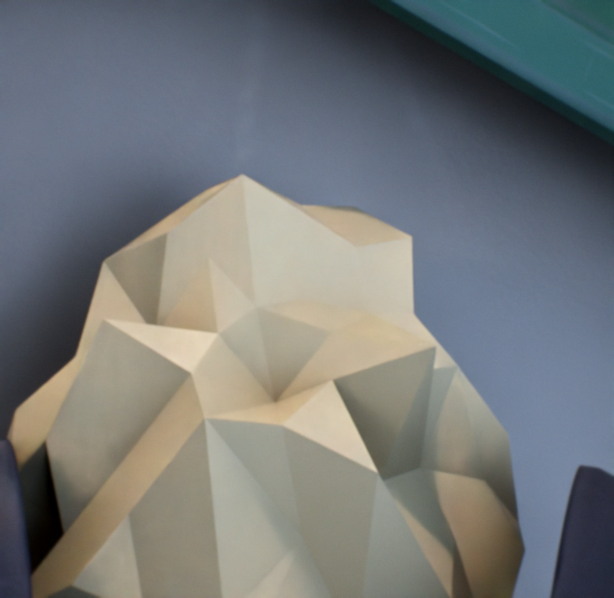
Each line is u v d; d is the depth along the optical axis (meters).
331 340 0.124
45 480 0.125
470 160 0.167
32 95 0.150
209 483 0.111
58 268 0.150
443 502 0.127
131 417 0.121
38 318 0.149
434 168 0.166
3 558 0.109
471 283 0.167
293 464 0.113
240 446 0.113
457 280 0.166
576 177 0.172
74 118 0.151
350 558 0.113
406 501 0.123
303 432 0.113
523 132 0.170
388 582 0.114
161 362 0.120
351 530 0.113
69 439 0.122
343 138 0.162
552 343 0.170
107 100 0.153
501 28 0.145
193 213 0.131
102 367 0.122
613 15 0.167
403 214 0.164
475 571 0.125
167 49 0.155
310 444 0.112
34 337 0.149
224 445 0.112
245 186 0.130
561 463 0.169
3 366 0.147
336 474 0.113
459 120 0.167
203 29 0.157
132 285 0.133
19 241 0.149
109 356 0.122
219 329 0.125
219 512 0.111
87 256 0.151
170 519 0.113
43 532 0.127
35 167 0.150
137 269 0.133
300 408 0.116
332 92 0.162
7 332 0.148
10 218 0.148
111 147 0.153
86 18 0.153
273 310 0.126
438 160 0.166
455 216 0.166
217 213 0.130
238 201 0.130
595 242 0.173
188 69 0.156
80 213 0.151
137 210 0.153
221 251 0.129
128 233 0.153
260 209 0.130
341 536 0.113
